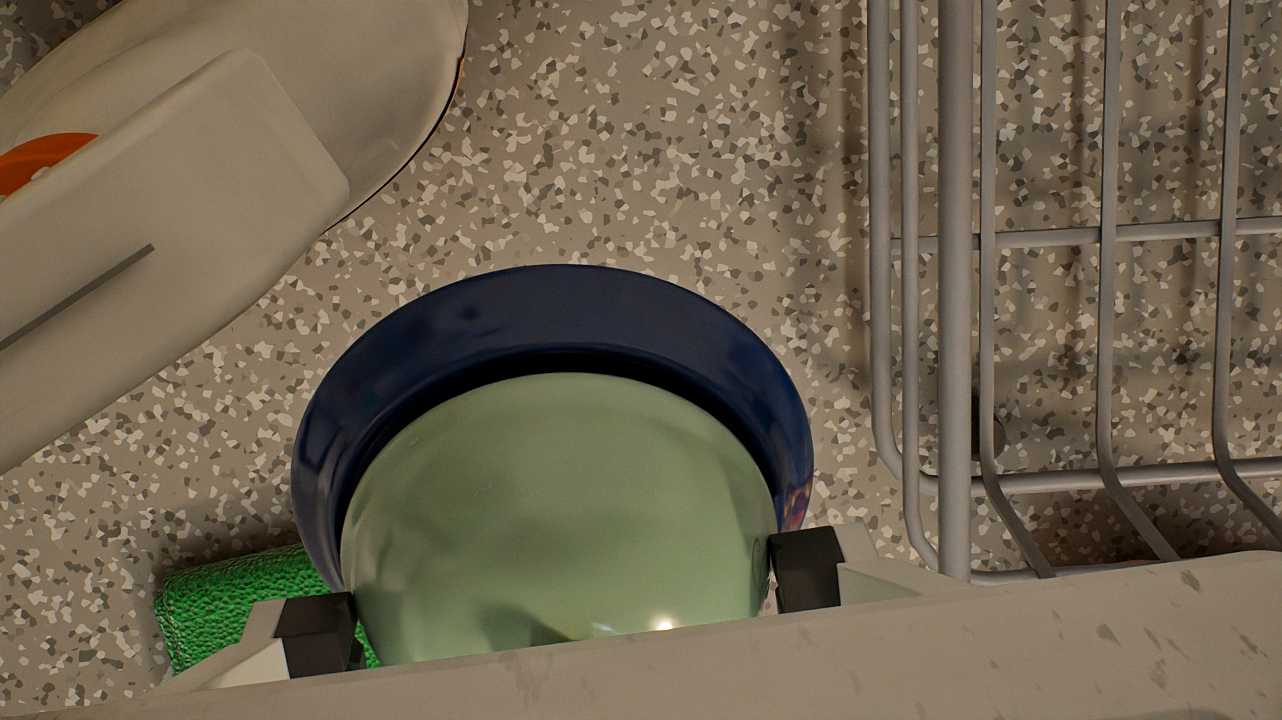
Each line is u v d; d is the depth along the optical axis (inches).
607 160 18.21
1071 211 18.66
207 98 8.13
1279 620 8.30
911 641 8.60
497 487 10.13
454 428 10.45
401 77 12.97
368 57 12.65
